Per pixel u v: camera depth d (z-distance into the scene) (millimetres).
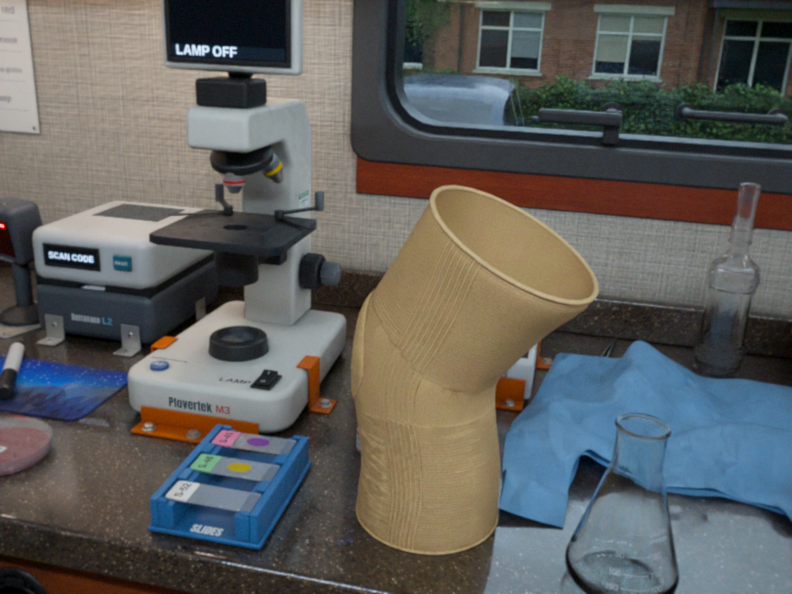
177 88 1163
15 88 1220
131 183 1229
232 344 855
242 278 838
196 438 792
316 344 912
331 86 1110
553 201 1084
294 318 965
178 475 673
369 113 1101
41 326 1029
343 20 1078
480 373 586
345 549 639
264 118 800
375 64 1078
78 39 1175
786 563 646
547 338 1100
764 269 1054
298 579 608
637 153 1038
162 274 1000
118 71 1176
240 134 765
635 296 1105
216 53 779
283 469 688
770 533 684
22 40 1192
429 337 573
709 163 1020
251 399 786
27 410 836
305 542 646
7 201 1034
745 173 1014
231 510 672
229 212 888
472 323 554
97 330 1008
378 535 652
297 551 634
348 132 1125
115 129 1207
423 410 598
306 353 886
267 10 754
